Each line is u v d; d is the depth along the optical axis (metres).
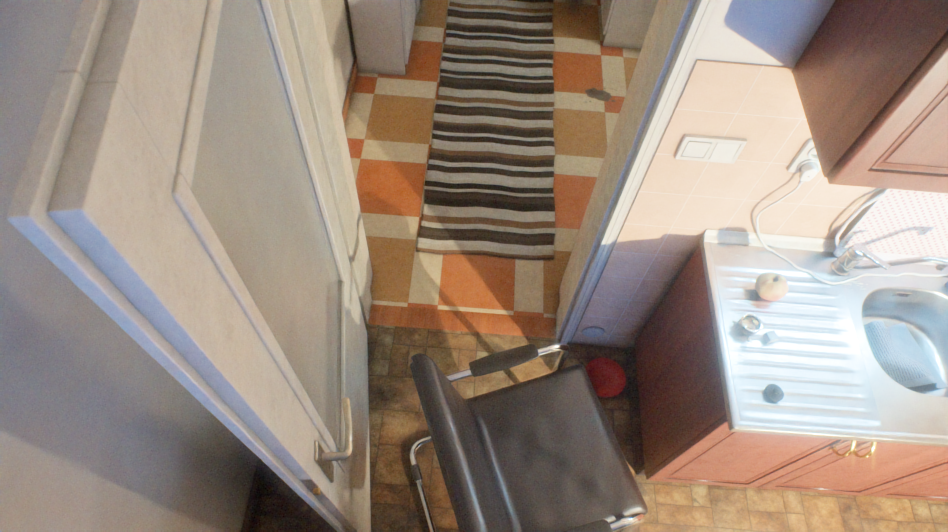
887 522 2.231
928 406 1.567
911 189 1.124
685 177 1.598
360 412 2.051
